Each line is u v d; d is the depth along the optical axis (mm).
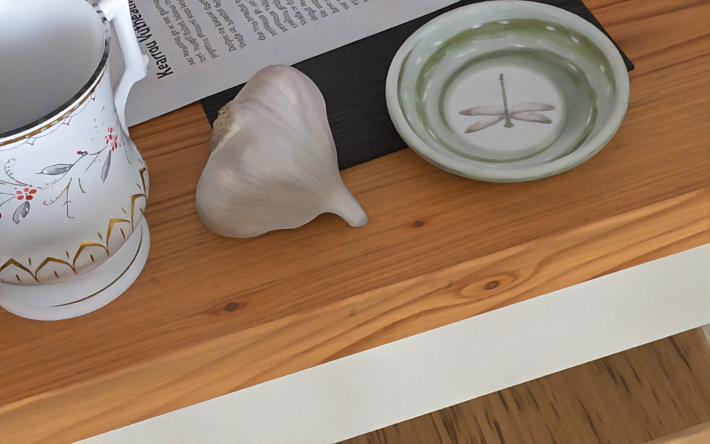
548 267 533
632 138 552
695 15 597
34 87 519
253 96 512
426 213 536
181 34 621
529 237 523
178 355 504
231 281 524
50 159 458
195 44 615
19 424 503
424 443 830
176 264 532
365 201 544
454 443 827
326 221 539
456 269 518
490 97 560
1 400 497
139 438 591
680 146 546
